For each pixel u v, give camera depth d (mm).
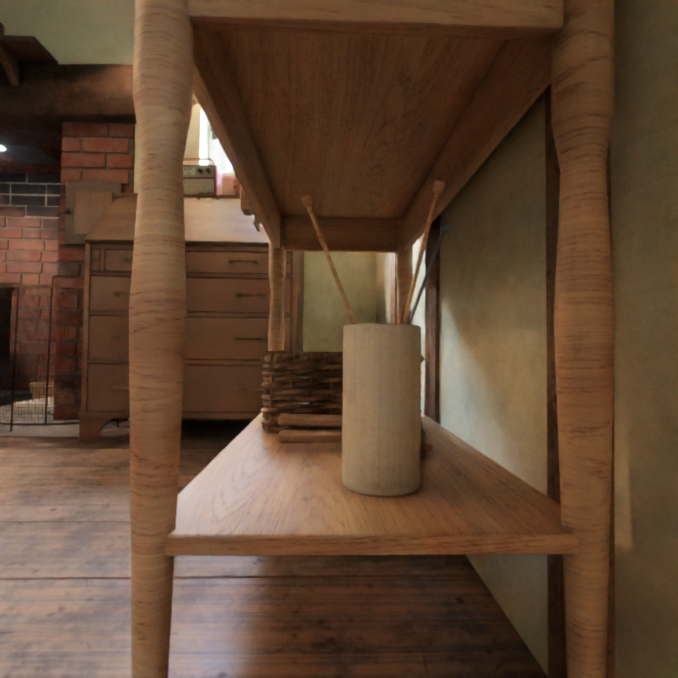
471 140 562
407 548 307
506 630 529
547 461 445
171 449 305
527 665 471
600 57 311
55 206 2814
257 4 317
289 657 479
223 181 2051
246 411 1565
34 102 2002
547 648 456
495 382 603
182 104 311
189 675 452
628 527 337
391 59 488
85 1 2056
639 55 331
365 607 574
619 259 351
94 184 2004
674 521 293
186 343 1566
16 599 584
